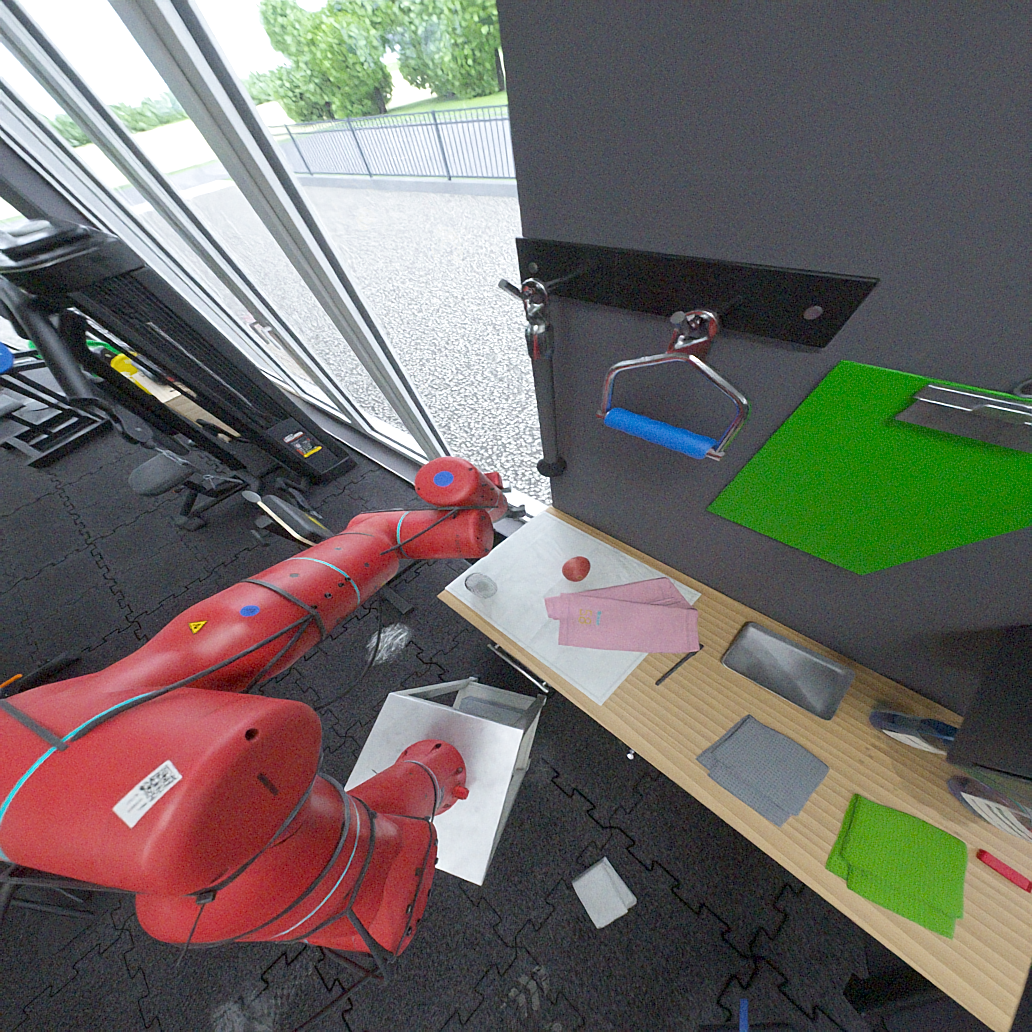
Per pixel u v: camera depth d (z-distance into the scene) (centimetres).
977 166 18.6
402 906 34.4
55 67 94.3
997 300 21.9
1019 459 27.2
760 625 74.7
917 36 16.8
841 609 59.4
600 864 117.5
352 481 241.2
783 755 63.8
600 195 30.1
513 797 96.5
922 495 34.1
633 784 129.6
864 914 52.5
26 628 205.5
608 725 70.3
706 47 20.6
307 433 206.4
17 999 118.1
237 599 28.4
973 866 53.8
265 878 20.9
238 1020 109.3
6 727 18.9
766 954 103.5
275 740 19.6
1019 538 32.8
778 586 65.3
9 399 287.5
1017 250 20.0
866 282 24.3
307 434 206.7
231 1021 109.3
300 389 279.2
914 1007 69.8
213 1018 110.2
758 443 41.5
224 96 68.2
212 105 69.9
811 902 108.0
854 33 17.6
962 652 50.3
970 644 48.0
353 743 149.2
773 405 36.5
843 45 18.1
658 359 31.9
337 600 34.4
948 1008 66.4
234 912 20.1
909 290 23.8
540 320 36.8
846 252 24.1
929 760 61.2
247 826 18.0
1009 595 38.4
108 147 113.8
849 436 33.6
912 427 29.8
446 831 67.3
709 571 77.3
